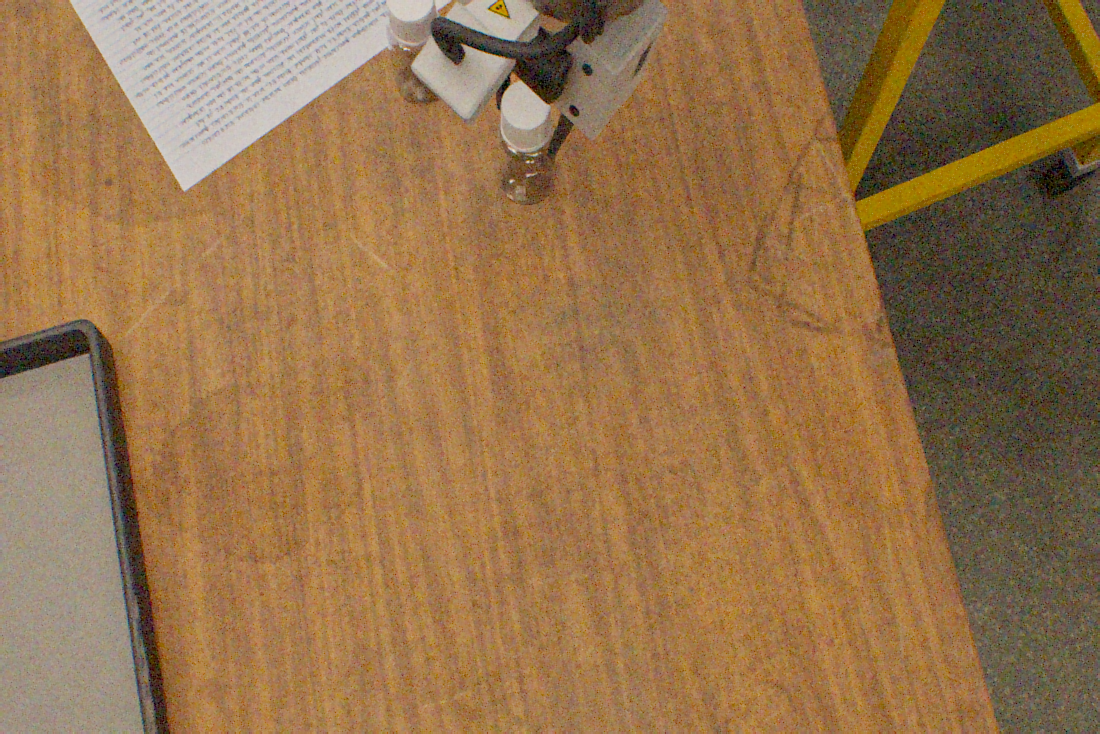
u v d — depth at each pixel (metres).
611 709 0.760
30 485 0.793
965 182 1.586
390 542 0.790
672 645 0.771
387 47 0.891
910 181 1.585
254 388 0.819
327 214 0.854
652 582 0.782
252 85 0.882
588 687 0.764
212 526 0.793
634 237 0.849
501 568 0.785
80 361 0.816
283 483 0.801
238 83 0.883
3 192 0.859
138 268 0.843
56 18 0.898
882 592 0.780
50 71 0.886
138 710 0.753
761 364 0.823
